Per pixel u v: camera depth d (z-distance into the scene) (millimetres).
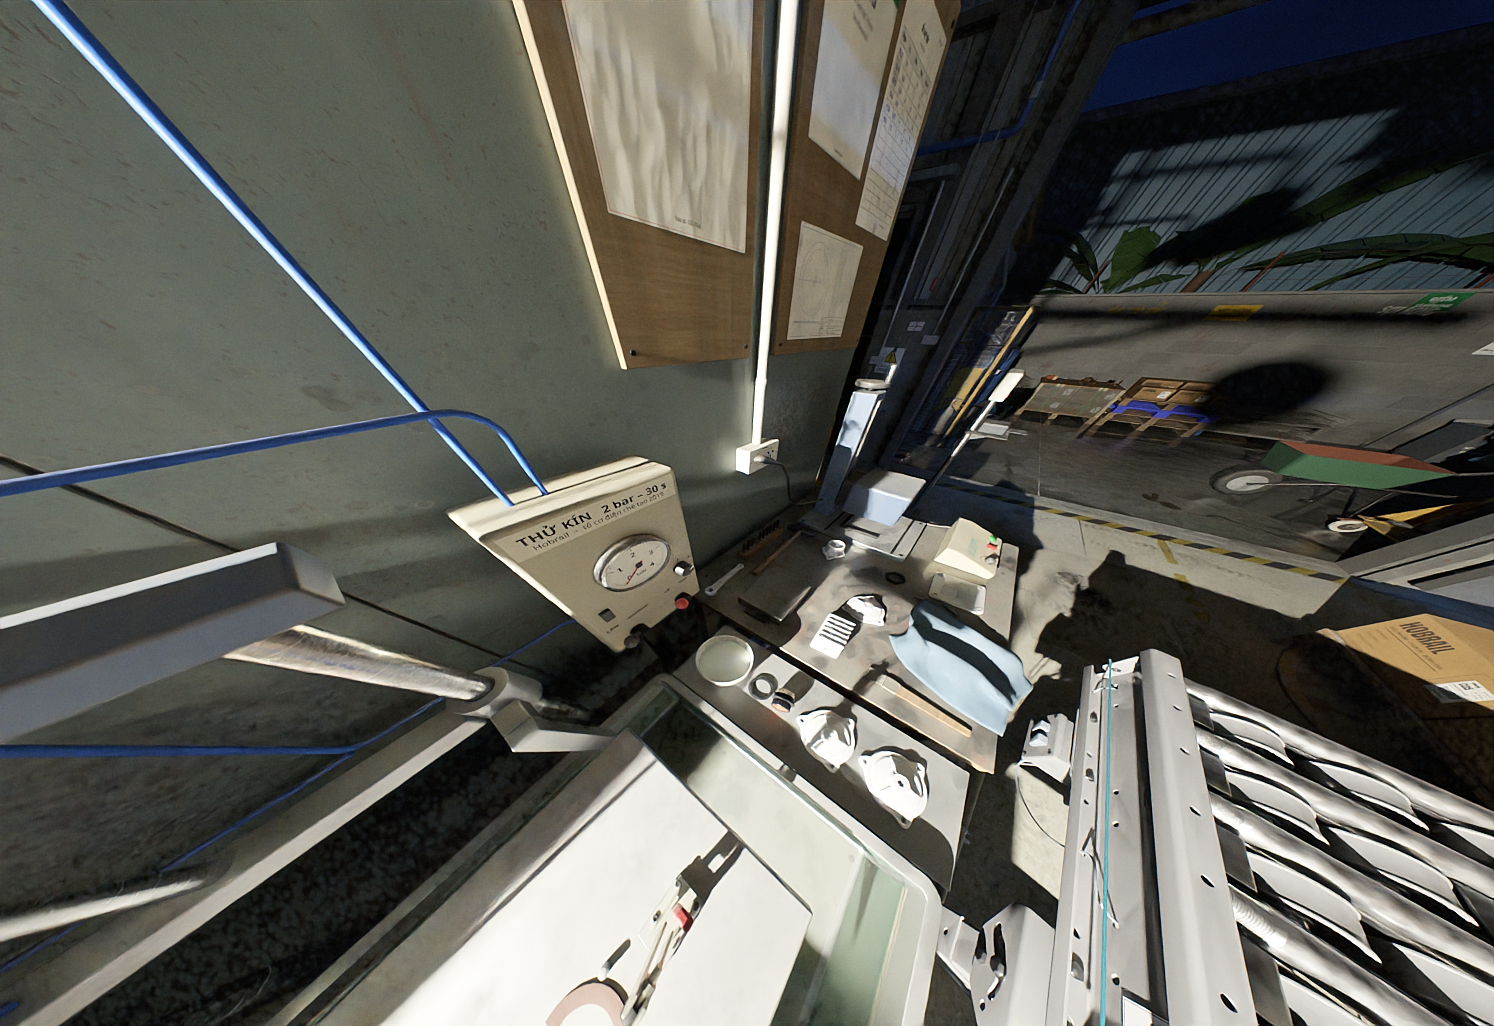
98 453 160
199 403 172
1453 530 1657
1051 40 1391
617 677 804
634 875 309
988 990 421
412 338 218
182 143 100
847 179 430
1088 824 543
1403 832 449
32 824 211
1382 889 397
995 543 853
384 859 508
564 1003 249
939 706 512
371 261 189
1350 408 4034
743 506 803
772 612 629
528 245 236
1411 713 1072
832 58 320
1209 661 1364
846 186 436
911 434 4153
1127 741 620
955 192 1816
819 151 371
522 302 252
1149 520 2395
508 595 402
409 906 312
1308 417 3913
